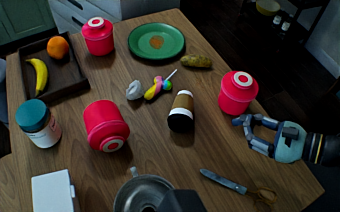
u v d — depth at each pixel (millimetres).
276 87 1748
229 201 519
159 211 110
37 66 672
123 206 463
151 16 909
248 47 1998
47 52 757
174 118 571
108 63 746
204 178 548
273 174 561
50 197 404
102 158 561
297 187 543
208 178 549
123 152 574
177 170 556
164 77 725
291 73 1851
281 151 428
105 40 712
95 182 525
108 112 531
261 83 1760
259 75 1808
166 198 107
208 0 2413
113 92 680
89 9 1068
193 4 2343
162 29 844
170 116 582
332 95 1668
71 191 416
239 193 531
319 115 1618
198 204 106
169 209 103
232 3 2416
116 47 792
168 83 681
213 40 2017
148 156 573
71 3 1168
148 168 555
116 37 823
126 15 934
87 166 546
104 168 547
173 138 606
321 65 1946
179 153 582
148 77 721
